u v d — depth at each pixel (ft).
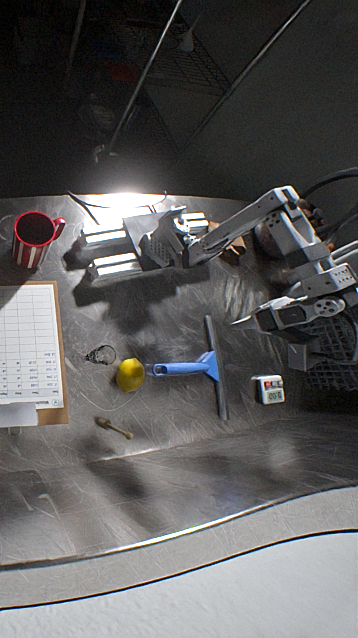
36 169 5.551
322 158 1.694
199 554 0.657
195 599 0.553
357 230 1.562
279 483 0.780
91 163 4.440
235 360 1.587
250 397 1.525
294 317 0.831
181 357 1.592
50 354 1.581
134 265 1.596
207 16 2.402
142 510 0.857
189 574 0.642
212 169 2.955
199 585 0.593
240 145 2.433
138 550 0.668
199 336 1.627
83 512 0.915
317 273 0.722
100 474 1.240
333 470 0.773
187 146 3.197
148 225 1.650
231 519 0.682
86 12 4.539
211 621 0.491
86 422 1.499
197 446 1.370
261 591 0.536
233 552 0.653
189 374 1.566
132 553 0.666
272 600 0.514
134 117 3.170
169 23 1.701
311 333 1.458
